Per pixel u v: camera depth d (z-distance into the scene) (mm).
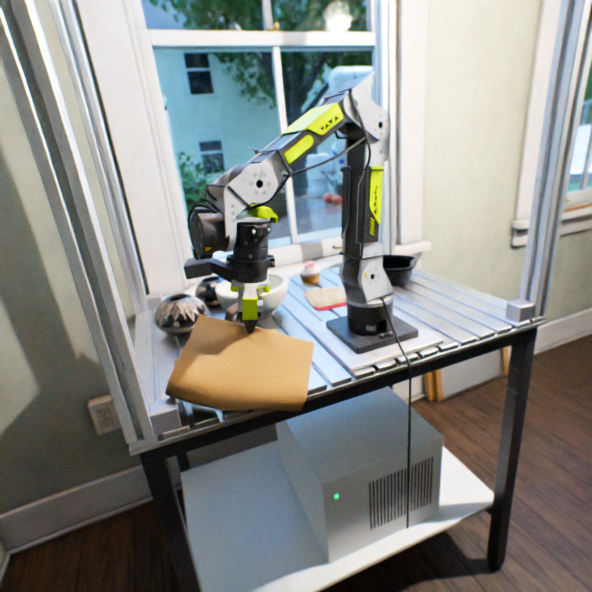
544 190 728
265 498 1128
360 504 904
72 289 1145
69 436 1273
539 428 1592
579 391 1787
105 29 980
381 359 696
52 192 430
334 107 579
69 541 1316
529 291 803
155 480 603
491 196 1676
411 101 1369
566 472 1381
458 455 1499
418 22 1293
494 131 1577
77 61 851
